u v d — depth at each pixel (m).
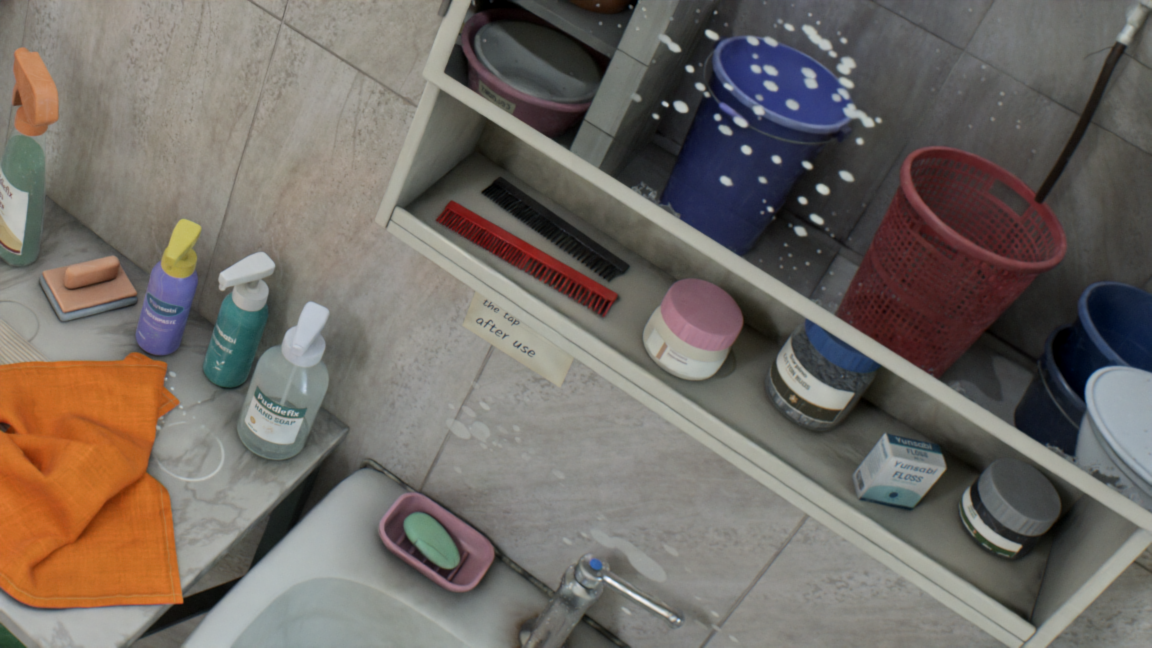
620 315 1.010
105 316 1.407
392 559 1.260
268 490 1.272
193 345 1.403
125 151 1.431
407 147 1.007
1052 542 0.908
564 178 1.096
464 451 1.278
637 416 1.141
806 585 1.090
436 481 1.315
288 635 1.254
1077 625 0.949
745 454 0.913
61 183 1.517
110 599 1.133
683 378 0.964
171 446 1.288
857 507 0.897
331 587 1.240
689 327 0.945
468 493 1.294
